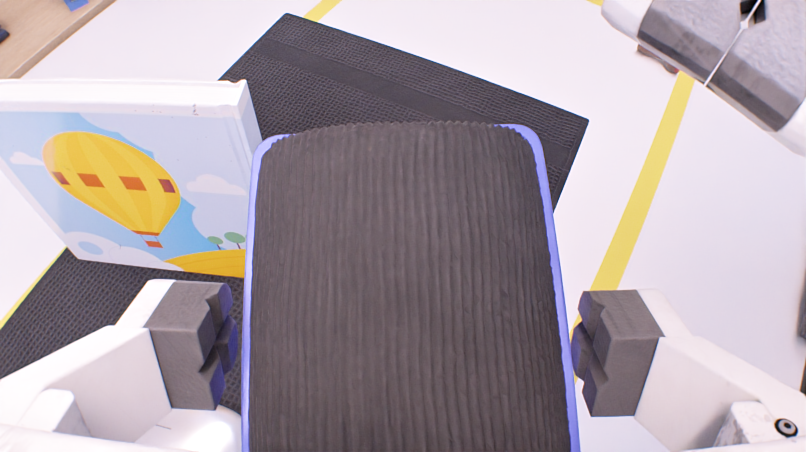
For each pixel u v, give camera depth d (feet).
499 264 0.304
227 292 0.323
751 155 1.908
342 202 0.306
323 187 0.311
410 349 0.283
